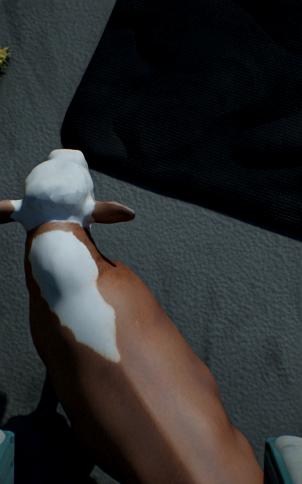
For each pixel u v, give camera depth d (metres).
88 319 0.331
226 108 0.423
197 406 0.328
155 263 0.412
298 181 0.411
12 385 0.404
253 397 0.394
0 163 0.429
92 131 0.425
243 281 0.407
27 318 0.410
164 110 0.424
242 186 0.414
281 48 0.427
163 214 0.417
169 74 0.428
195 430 0.323
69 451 0.395
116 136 0.423
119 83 0.429
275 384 0.395
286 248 0.409
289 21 0.430
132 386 0.327
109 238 0.416
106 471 0.337
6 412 0.401
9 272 0.416
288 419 0.391
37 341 0.345
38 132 0.431
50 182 0.336
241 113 0.422
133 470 0.325
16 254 0.418
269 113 0.420
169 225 0.415
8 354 0.407
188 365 0.337
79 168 0.345
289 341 0.399
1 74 0.440
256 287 0.406
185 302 0.407
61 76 0.437
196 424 0.324
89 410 0.333
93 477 0.392
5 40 0.444
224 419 0.333
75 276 0.332
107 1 0.445
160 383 0.328
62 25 0.443
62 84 0.436
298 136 0.416
